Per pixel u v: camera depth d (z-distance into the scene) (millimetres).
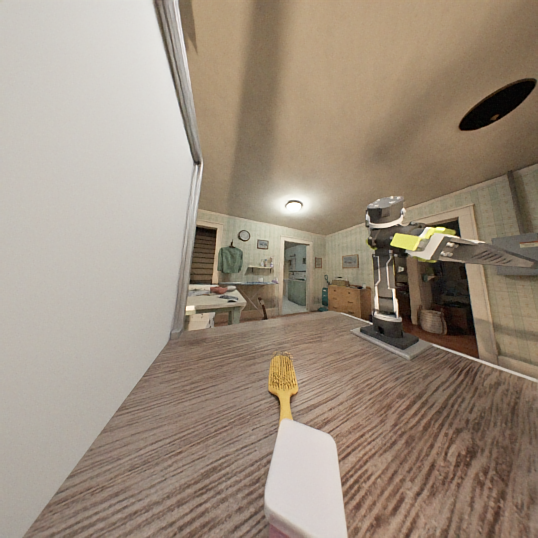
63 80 116
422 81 830
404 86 854
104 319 180
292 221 3140
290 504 94
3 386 98
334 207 2422
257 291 3000
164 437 187
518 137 1137
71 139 126
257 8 616
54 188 116
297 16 632
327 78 829
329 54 739
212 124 1111
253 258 3037
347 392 268
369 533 122
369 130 1119
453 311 2550
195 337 469
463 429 209
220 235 2751
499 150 1257
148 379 285
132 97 195
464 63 755
